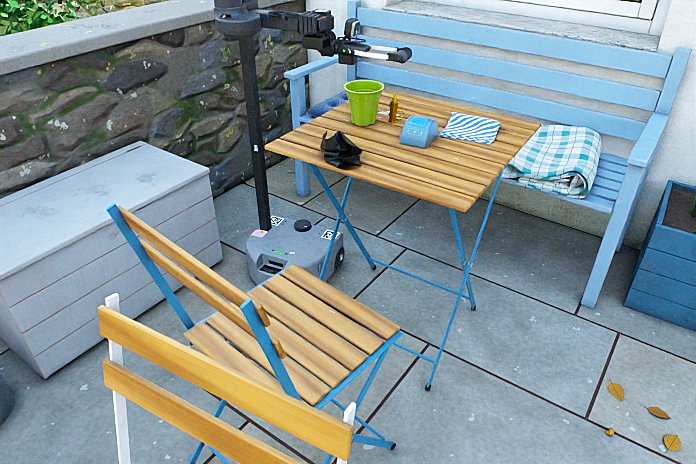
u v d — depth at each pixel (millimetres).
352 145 1313
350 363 1129
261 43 2543
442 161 1344
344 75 2781
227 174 2661
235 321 898
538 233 2374
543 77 2103
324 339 1189
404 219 2472
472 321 1902
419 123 1410
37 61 1698
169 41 2114
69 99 1853
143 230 931
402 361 1745
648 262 1825
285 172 2868
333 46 1604
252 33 1498
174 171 1901
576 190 1784
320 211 2532
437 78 2390
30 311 1530
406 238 2342
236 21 1463
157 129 2214
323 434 598
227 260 2208
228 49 2385
